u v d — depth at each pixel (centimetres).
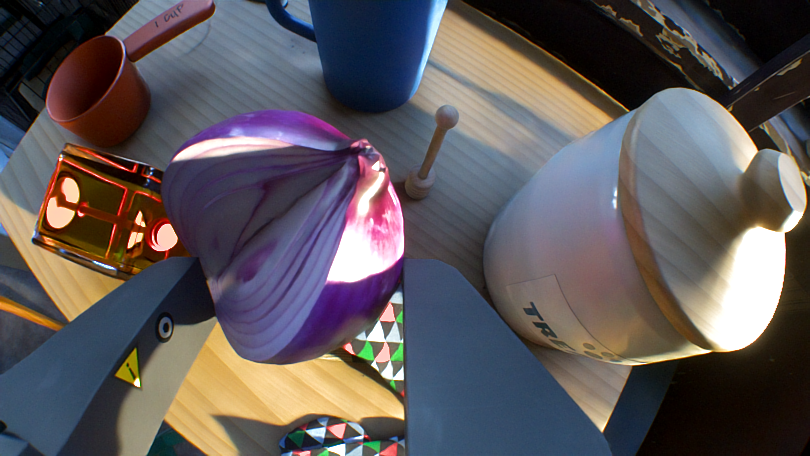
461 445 5.1
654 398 53.7
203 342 10.0
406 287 8.8
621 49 32.4
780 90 16.8
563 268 15.3
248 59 28.7
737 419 43.2
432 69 30.4
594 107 31.6
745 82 19.7
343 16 18.3
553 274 16.0
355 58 21.8
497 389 6.1
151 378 7.3
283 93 28.2
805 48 14.1
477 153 28.8
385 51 20.9
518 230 19.3
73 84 22.7
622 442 51.2
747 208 10.0
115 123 23.1
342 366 23.7
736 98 20.5
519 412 5.6
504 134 29.5
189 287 9.4
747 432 39.5
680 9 24.2
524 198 19.8
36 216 23.0
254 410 22.2
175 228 9.7
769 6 20.8
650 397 53.7
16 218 22.6
